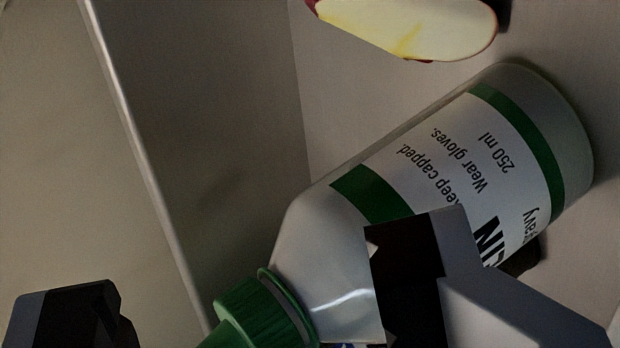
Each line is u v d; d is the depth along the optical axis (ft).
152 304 2.141
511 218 1.019
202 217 1.866
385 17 1.040
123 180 1.786
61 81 1.516
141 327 2.177
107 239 1.875
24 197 1.639
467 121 1.032
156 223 1.945
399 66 1.376
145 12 1.406
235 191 1.879
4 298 1.785
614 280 1.190
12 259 1.726
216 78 1.614
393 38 1.073
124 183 1.794
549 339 0.345
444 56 1.108
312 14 1.533
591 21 0.944
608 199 1.100
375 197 0.984
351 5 1.019
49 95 1.519
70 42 1.473
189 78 1.570
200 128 1.677
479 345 0.388
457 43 1.088
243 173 1.855
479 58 1.175
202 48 1.541
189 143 1.685
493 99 1.047
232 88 1.659
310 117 1.814
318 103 1.736
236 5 1.523
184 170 1.728
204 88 1.611
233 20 1.543
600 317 1.275
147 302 2.122
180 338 2.327
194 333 2.355
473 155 1.008
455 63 1.233
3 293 1.774
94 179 1.730
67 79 1.522
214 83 1.619
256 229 2.025
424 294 0.401
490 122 1.028
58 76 1.505
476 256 0.401
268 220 2.032
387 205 0.979
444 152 1.010
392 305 0.404
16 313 0.438
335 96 1.648
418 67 1.328
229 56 1.597
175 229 1.834
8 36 1.384
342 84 1.592
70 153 1.643
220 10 1.507
